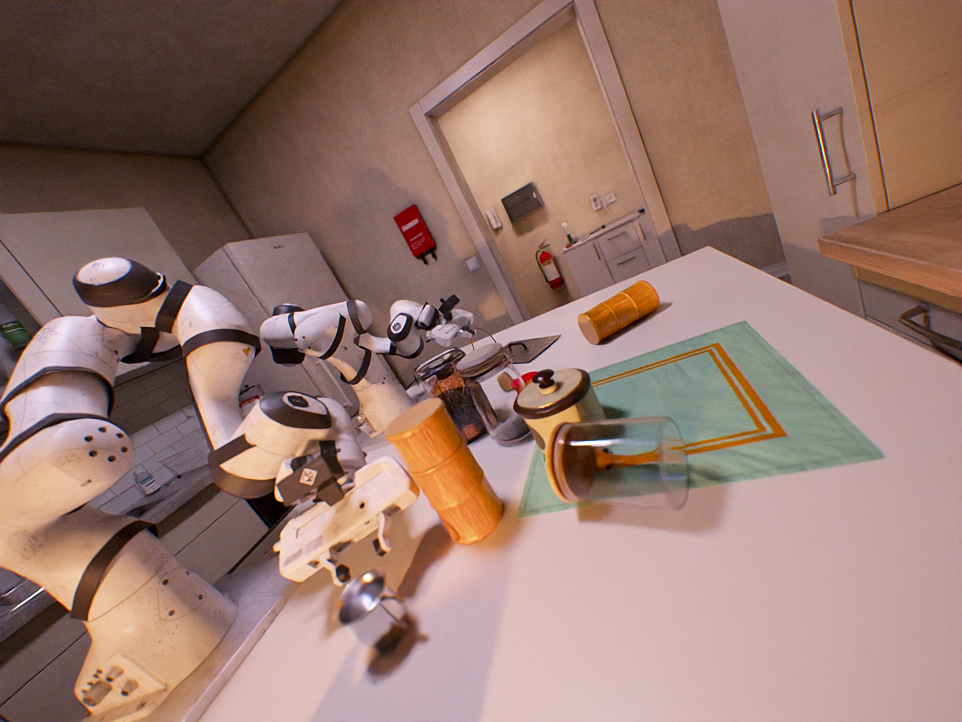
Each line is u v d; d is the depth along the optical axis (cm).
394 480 51.0
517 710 29.9
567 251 347.8
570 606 35.7
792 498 34.8
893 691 21.5
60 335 56.7
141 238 186.7
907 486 30.9
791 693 23.4
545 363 99.5
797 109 80.6
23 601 108.6
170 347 70.5
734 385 53.6
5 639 100.9
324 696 39.5
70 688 107.6
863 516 30.5
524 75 334.0
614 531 41.1
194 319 61.6
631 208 353.7
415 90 208.0
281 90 229.4
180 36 171.5
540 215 379.8
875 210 68.6
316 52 214.4
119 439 48.8
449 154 223.2
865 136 64.8
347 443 57.8
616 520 42.3
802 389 46.5
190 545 143.4
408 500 50.7
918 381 39.5
